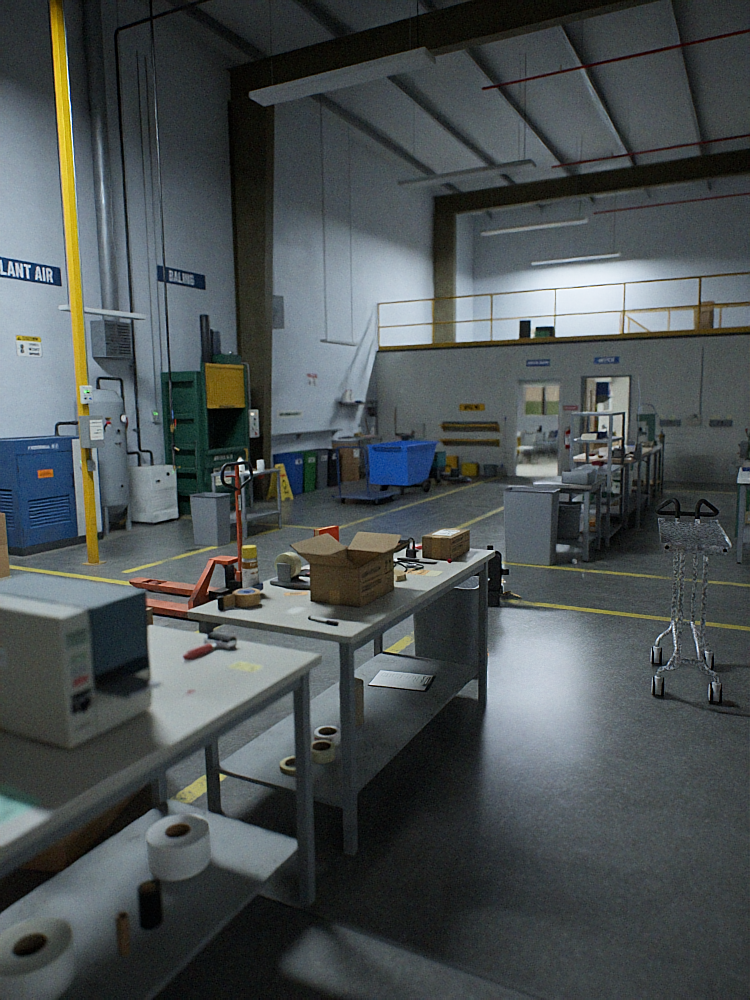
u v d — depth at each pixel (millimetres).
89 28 9293
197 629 5431
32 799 1517
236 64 12146
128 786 1691
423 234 19149
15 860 1433
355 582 2876
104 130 9500
